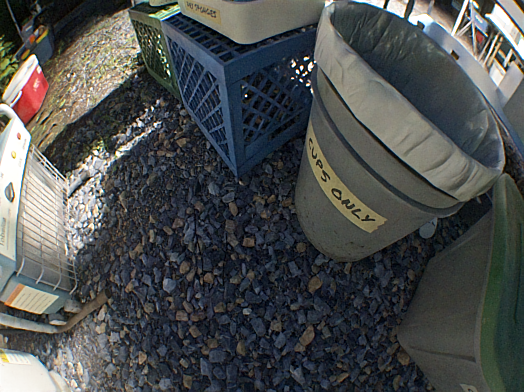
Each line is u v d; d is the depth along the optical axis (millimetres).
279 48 309
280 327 391
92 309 368
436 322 242
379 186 189
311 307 412
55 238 313
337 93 186
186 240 460
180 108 633
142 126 618
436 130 111
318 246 435
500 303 101
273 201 509
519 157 689
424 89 276
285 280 432
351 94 160
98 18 1422
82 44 1124
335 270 435
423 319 284
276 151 555
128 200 509
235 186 519
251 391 337
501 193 169
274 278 431
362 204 239
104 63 852
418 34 223
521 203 151
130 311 389
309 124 302
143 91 637
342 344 376
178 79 515
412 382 314
